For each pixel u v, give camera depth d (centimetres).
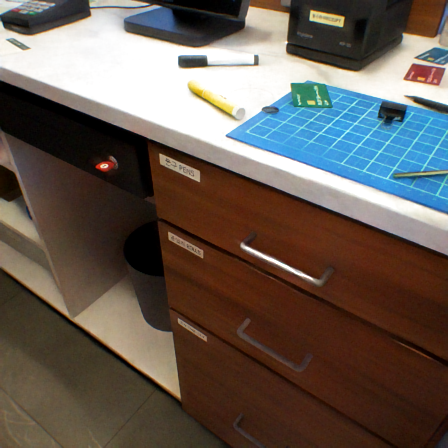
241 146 49.9
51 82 64.9
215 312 72.2
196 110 57.4
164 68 69.8
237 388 82.9
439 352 47.3
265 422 83.5
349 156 47.6
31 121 76.5
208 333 77.9
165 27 80.7
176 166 57.4
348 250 47.3
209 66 70.6
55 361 130.2
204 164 53.9
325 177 44.8
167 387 112.8
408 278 44.4
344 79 66.3
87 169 73.7
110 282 138.3
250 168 49.0
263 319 64.7
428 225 39.3
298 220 49.4
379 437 63.4
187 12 85.4
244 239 54.1
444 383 49.3
